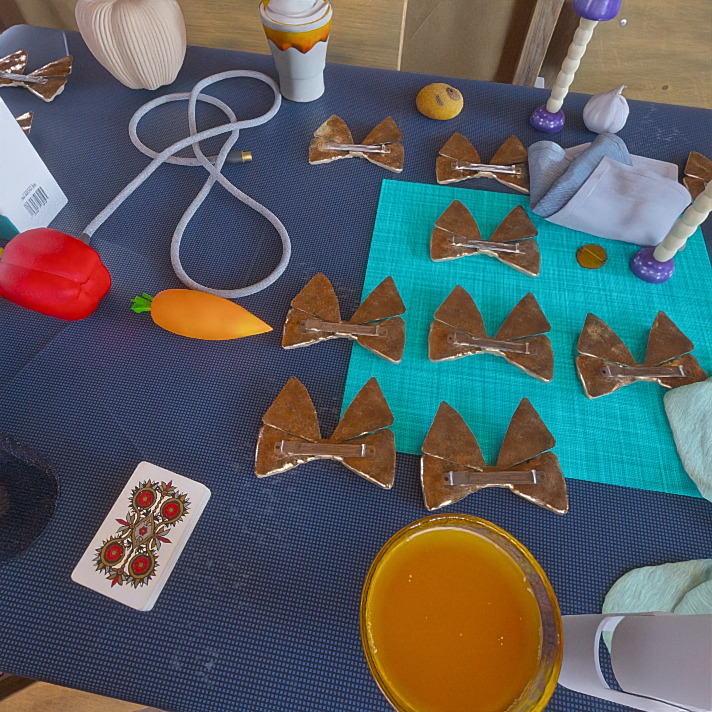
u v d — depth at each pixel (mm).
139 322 445
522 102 620
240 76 639
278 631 322
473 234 494
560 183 496
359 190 537
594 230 494
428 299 462
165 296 413
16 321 443
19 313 447
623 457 387
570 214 490
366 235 503
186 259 483
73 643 316
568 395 414
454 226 500
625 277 480
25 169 458
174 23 561
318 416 401
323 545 351
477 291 468
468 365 427
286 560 346
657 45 687
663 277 469
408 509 365
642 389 418
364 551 350
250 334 411
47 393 407
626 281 477
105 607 327
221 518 359
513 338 433
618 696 228
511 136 577
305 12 530
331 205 524
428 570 215
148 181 538
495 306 459
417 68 1529
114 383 413
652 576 342
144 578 323
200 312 402
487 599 210
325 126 579
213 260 483
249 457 383
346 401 407
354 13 717
